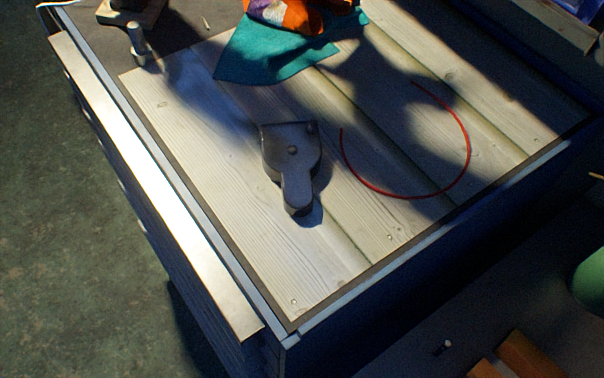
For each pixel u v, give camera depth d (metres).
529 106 0.742
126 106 0.713
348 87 0.747
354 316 0.634
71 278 1.597
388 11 0.852
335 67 0.770
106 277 1.604
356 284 0.573
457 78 0.768
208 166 0.655
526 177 0.663
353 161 0.670
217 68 0.754
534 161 0.686
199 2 0.844
